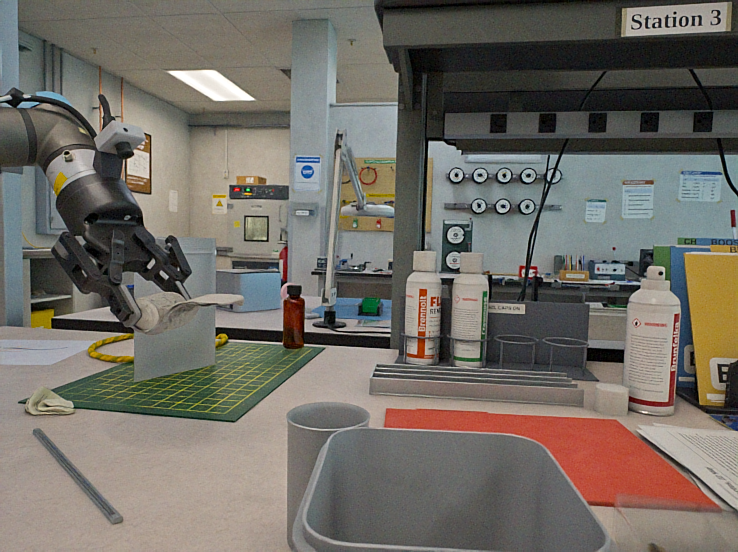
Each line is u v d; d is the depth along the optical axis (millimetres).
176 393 729
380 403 718
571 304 951
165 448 546
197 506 431
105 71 5487
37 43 4614
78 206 529
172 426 610
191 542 380
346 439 314
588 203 3904
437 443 316
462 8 737
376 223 4149
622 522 424
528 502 304
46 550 366
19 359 907
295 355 987
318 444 354
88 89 5275
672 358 692
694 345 745
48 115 568
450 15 740
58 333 1152
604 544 207
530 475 304
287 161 7139
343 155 1382
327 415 411
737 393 713
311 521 229
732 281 765
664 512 442
